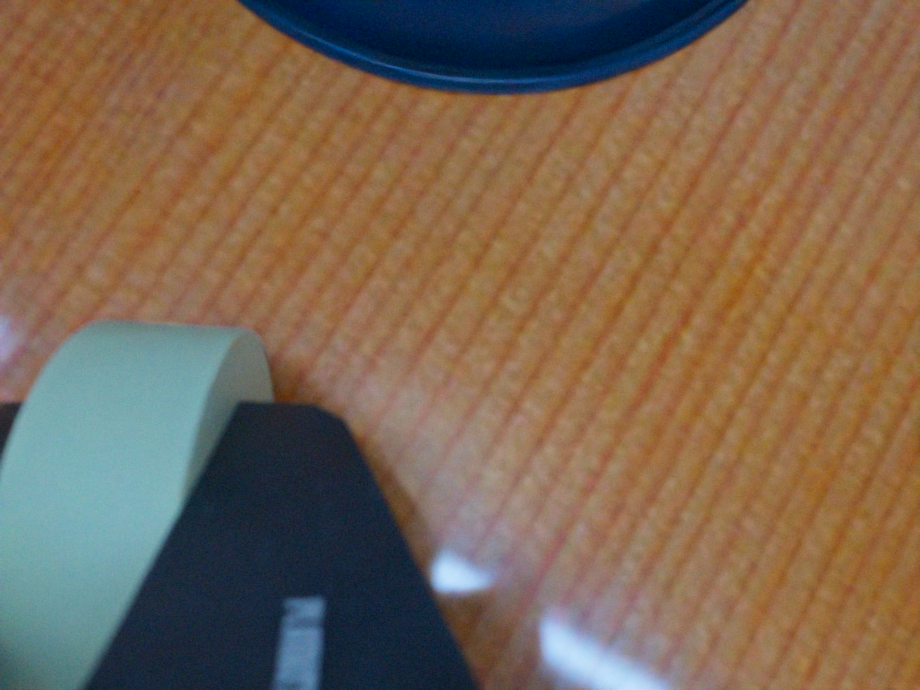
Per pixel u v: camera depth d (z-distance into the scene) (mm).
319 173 144
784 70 153
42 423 84
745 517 139
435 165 146
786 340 145
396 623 67
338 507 83
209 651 64
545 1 136
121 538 80
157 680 61
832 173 150
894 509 141
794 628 137
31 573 80
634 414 141
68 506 81
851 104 152
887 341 146
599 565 137
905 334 146
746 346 144
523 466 139
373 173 145
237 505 83
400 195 145
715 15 149
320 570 73
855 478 142
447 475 138
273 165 144
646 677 135
